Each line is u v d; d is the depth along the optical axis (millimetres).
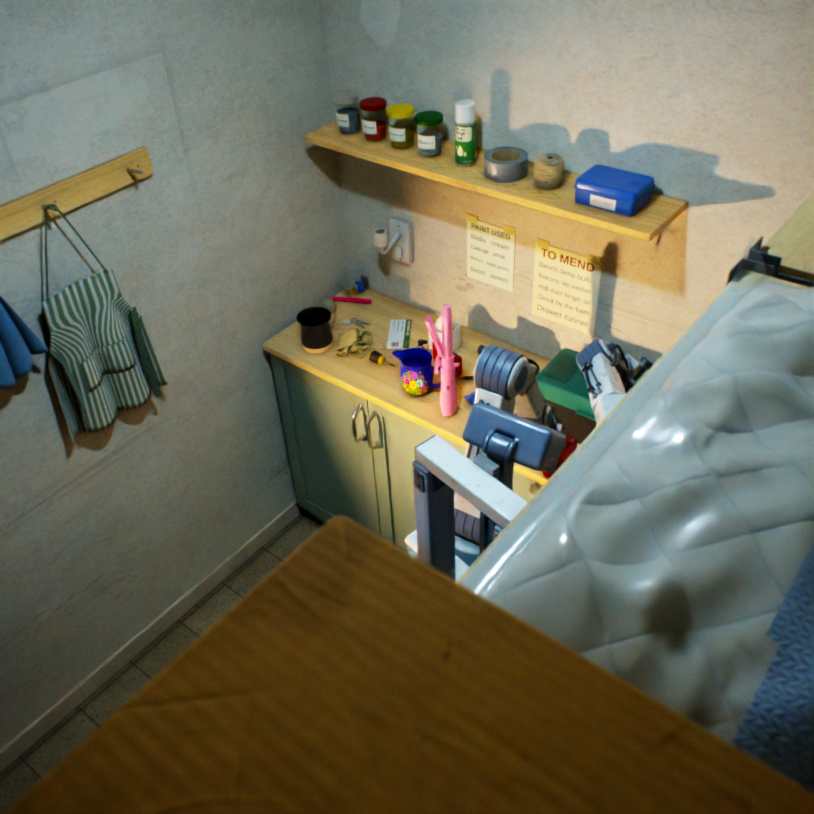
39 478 2273
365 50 2432
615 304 2340
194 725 275
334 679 285
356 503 2945
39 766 2550
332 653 293
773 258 896
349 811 251
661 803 250
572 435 2286
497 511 1304
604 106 2056
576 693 278
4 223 1923
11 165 1907
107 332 2200
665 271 2187
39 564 2380
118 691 2730
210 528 2911
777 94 1800
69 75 1939
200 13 2151
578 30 2000
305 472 3063
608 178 2021
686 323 2229
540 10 2034
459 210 2520
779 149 1854
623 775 256
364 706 277
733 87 1847
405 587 314
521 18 2075
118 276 2237
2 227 1923
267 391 2886
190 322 2494
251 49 2316
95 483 2432
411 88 2398
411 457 2582
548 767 259
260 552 3153
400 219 2697
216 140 2331
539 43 2079
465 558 1792
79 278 2146
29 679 2509
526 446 1356
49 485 2307
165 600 2862
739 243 2022
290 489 3202
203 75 2223
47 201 1985
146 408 2481
